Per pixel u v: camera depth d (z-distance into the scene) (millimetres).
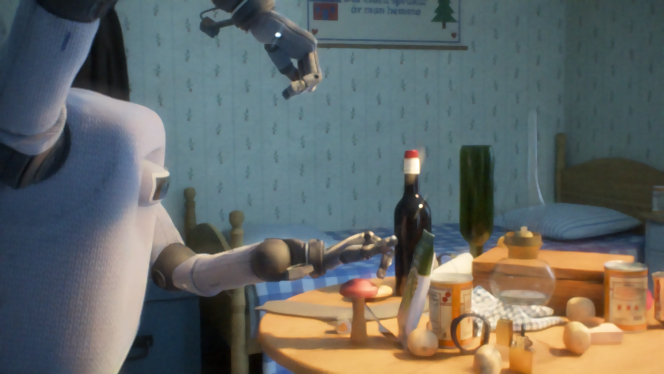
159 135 1366
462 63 4131
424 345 1239
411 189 1651
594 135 4149
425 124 4084
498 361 1134
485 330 1262
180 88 3630
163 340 2821
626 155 3930
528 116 4299
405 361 1235
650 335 1360
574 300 1424
